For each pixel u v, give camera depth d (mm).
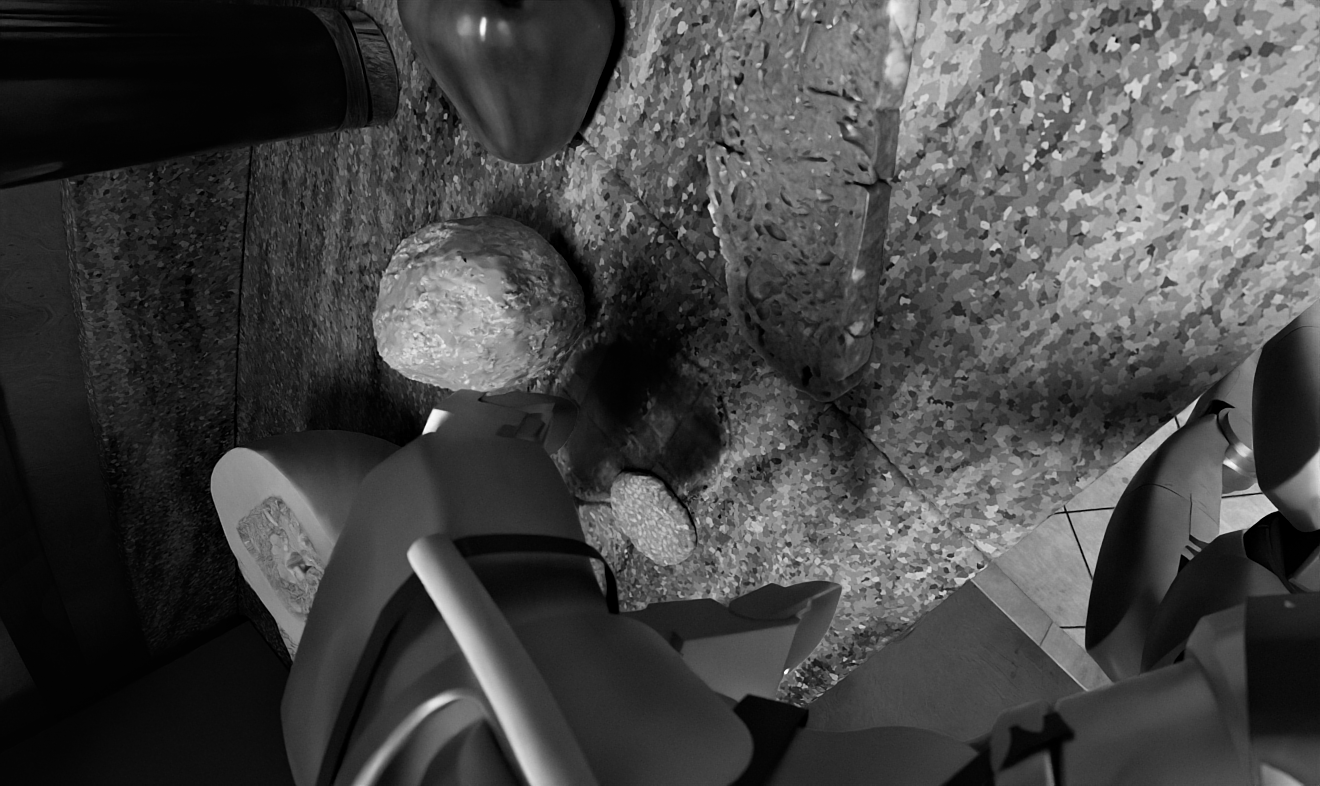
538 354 258
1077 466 238
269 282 391
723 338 272
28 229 296
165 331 379
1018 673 1339
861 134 217
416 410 369
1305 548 435
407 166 309
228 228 373
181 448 446
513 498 143
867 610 292
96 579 476
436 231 244
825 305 233
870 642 298
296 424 435
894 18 198
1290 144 188
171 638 570
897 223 232
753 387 275
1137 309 215
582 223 280
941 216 226
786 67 214
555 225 286
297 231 362
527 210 289
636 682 108
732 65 219
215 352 421
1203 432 781
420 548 113
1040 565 1450
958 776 106
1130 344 219
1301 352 526
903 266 236
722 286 265
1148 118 198
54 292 326
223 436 473
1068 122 205
